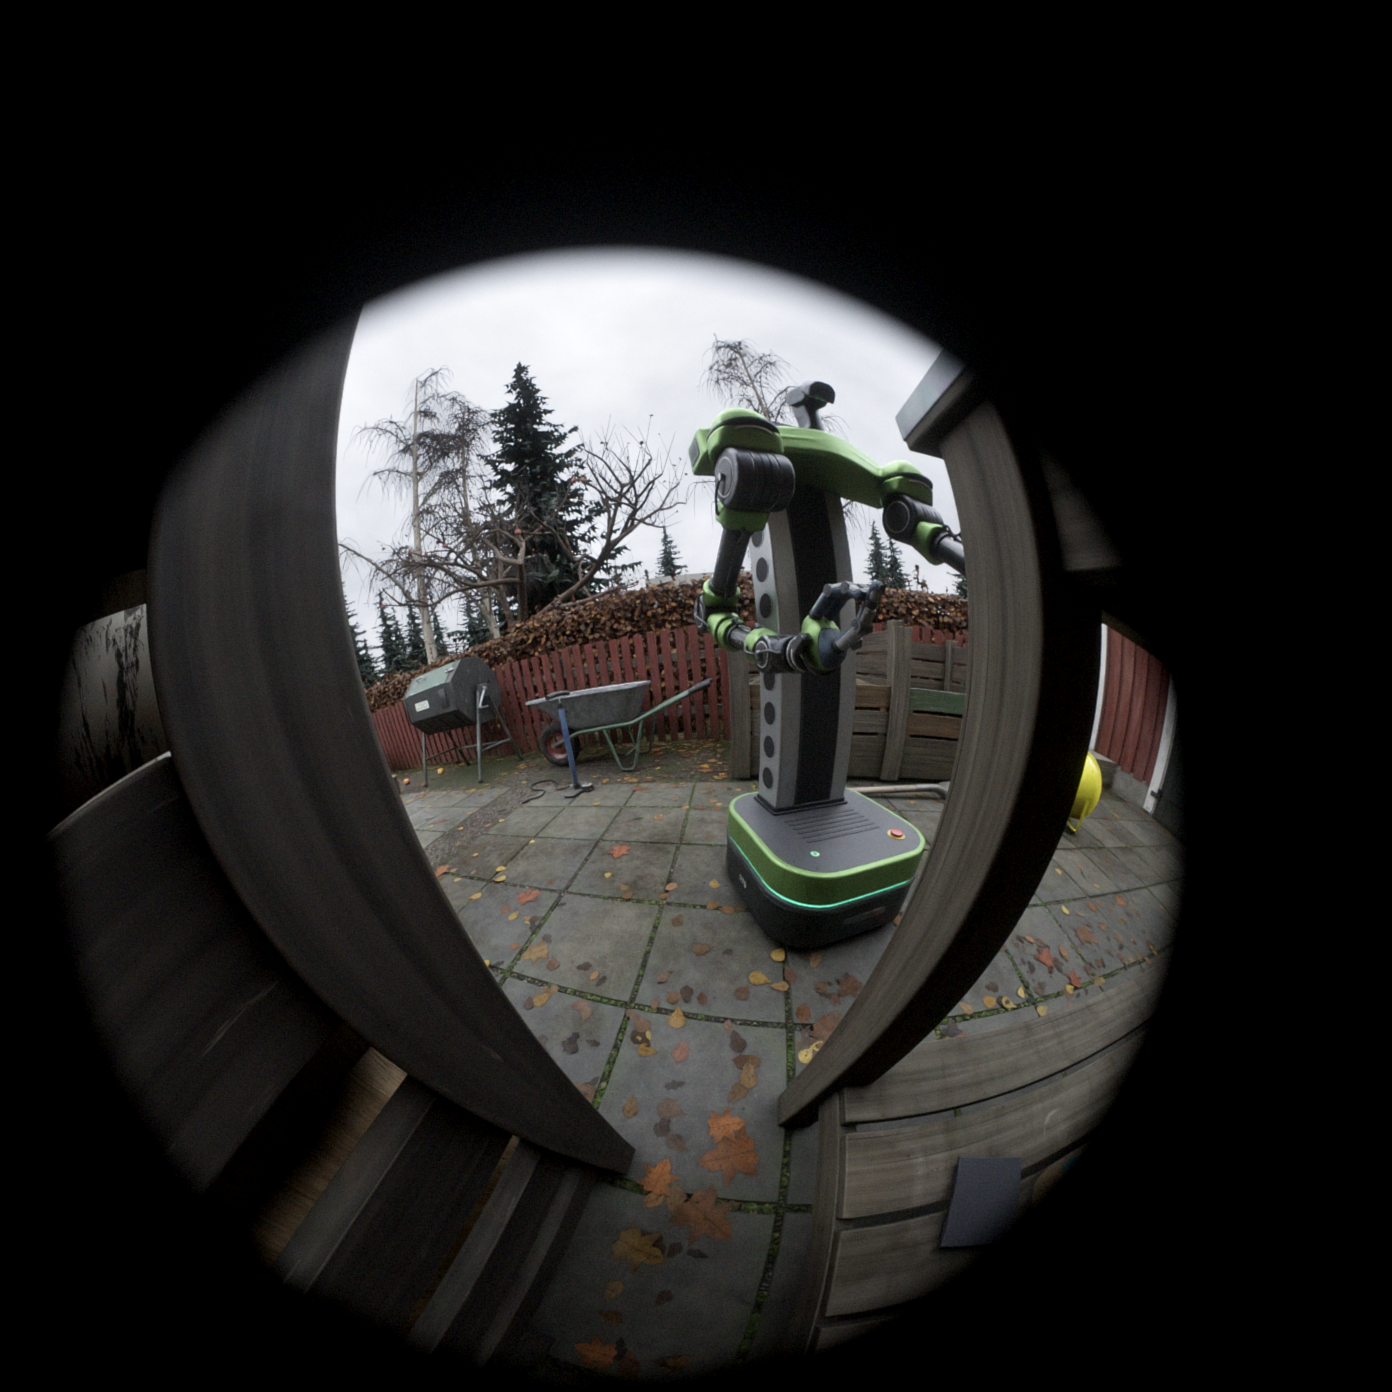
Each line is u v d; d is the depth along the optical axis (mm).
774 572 529
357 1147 61
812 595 546
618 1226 239
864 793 1301
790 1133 328
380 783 68
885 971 188
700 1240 201
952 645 1328
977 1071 151
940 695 1098
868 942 631
